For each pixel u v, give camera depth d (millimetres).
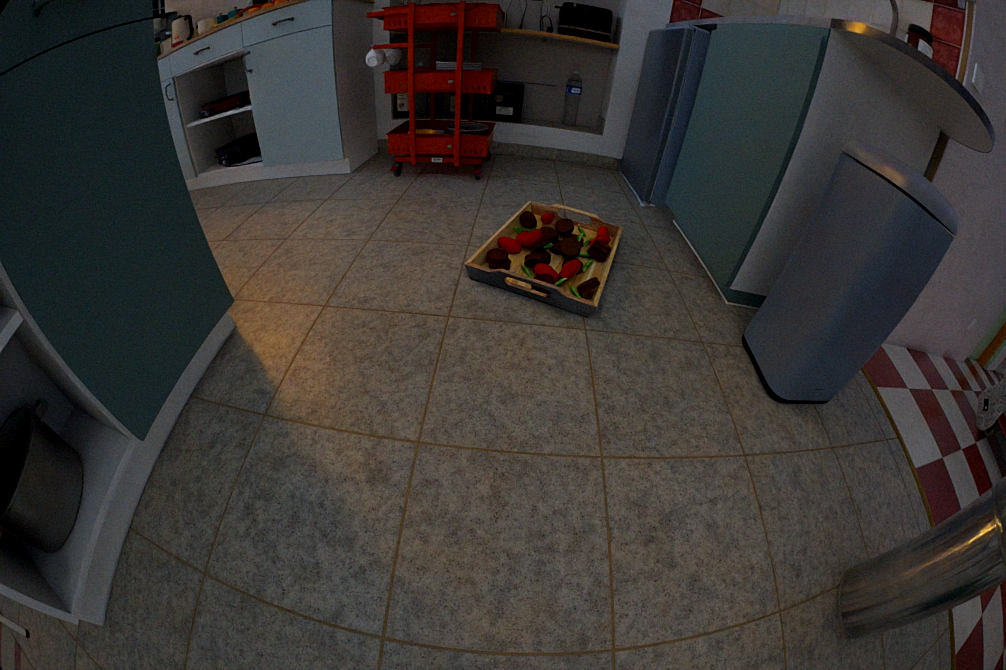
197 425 530
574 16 1211
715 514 517
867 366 844
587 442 616
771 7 929
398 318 802
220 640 279
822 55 398
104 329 308
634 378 733
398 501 508
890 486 515
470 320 817
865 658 239
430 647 356
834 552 430
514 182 1483
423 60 1530
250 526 427
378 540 458
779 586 405
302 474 512
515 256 1008
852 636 283
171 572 322
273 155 1345
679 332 856
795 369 637
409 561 443
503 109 1600
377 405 631
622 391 705
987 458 490
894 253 371
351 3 985
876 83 379
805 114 516
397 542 462
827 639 304
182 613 282
